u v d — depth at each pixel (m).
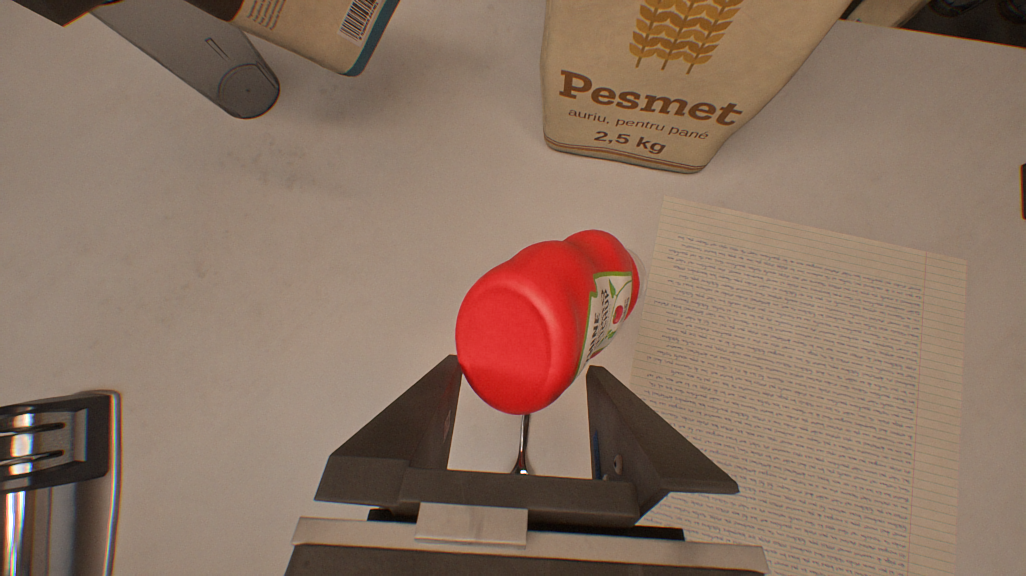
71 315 0.397
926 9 0.714
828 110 0.432
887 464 0.366
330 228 0.411
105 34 0.455
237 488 0.367
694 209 0.412
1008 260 0.400
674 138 0.352
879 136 0.426
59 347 0.391
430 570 0.082
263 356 0.388
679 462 0.106
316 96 0.439
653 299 0.395
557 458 0.370
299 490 0.366
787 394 0.378
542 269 0.160
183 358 0.388
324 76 0.443
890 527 0.357
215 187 0.420
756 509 0.360
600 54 0.279
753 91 0.282
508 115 0.433
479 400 0.379
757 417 0.375
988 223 0.407
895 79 0.438
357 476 0.093
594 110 0.336
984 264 0.400
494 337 0.166
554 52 0.289
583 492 0.090
